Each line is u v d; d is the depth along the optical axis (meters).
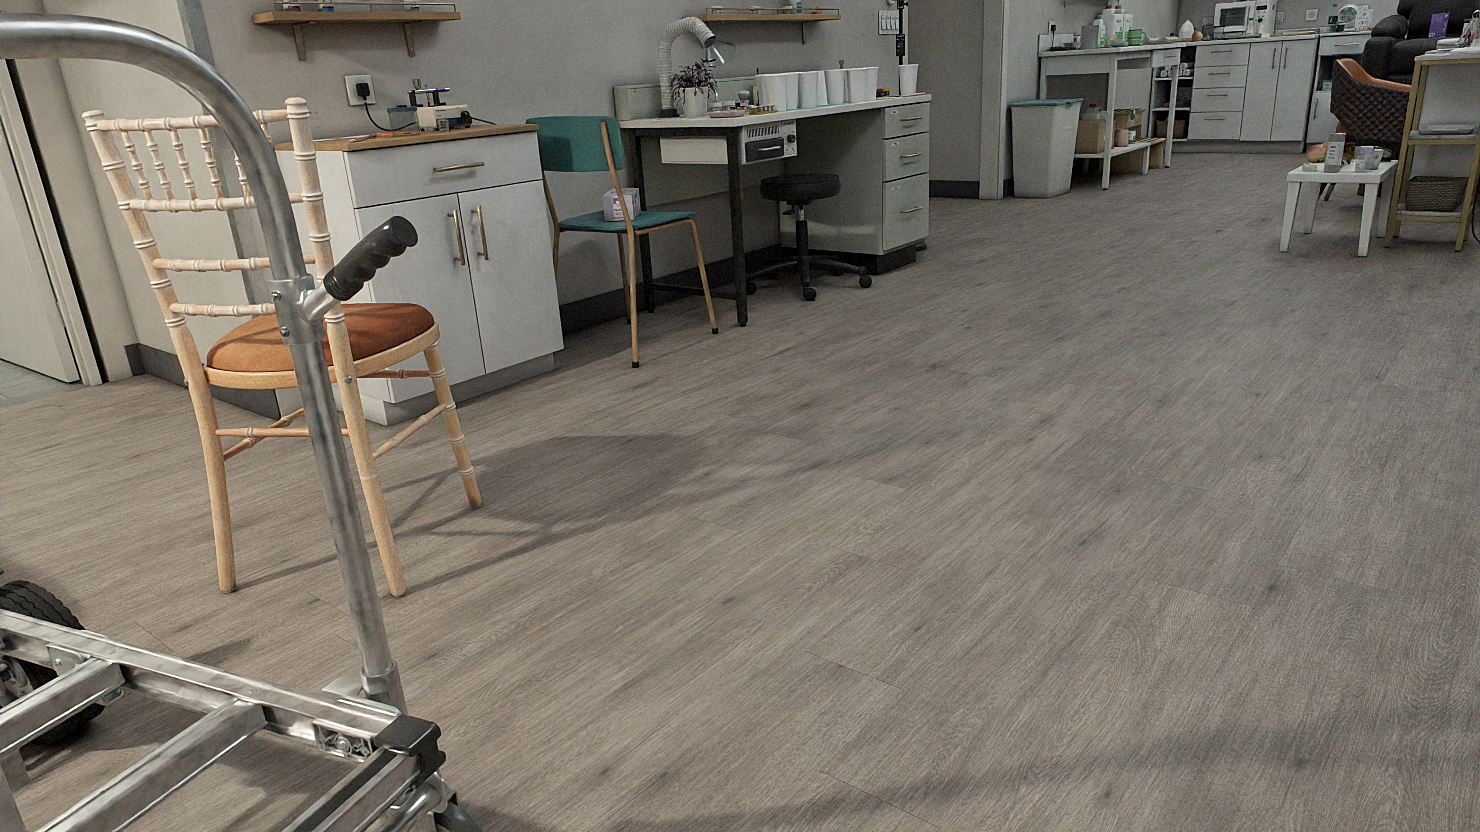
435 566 1.988
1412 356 2.875
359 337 1.816
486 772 1.384
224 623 1.822
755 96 4.148
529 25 3.355
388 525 1.847
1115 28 7.090
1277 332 3.188
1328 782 1.268
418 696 1.567
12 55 0.708
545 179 3.261
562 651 1.665
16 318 3.592
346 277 0.905
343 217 2.631
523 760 1.404
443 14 2.967
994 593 1.759
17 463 2.721
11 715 1.119
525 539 2.080
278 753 1.452
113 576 2.031
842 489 2.225
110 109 3.037
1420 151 4.348
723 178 4.201
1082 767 1.322
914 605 1.737
